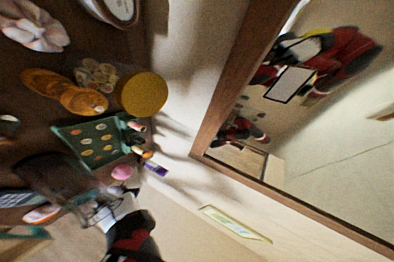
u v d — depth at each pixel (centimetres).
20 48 15.3
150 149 61.1
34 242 54.7
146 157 53.7
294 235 54.9
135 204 36.1
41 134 22.6
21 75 16.5
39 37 14.3
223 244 111.3
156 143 60.8
